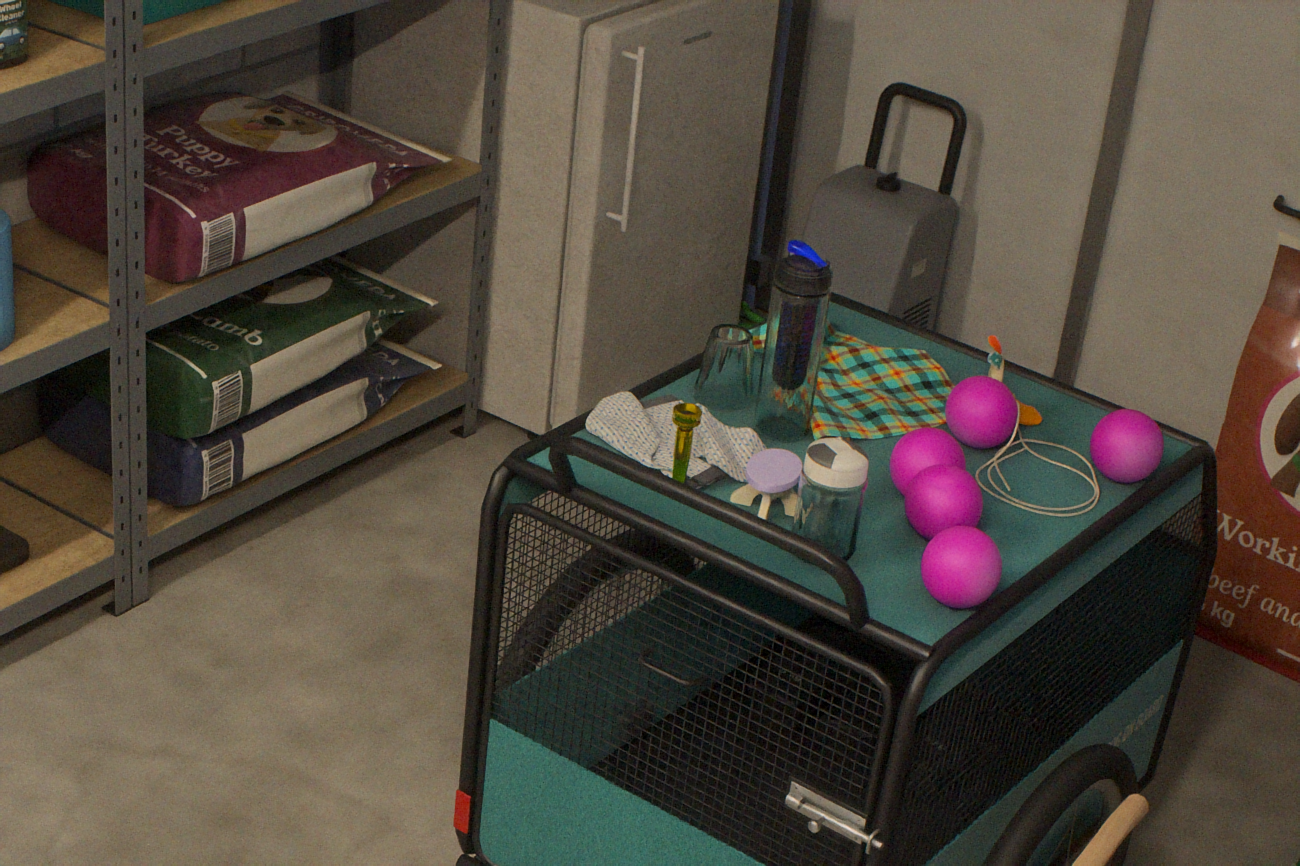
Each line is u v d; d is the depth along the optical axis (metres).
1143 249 4.240
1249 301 4.132
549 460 2.647
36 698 3.717
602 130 3.949
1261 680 3.848
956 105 4.288
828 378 2.920
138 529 3.850
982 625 2.481
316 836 3.450
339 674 3.786
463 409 4.442
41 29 3.442
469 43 4.054
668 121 4.084
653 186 4.143
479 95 4.094
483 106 4.065
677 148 4.145
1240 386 3.720
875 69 4.472
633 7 3.960
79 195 3.741
